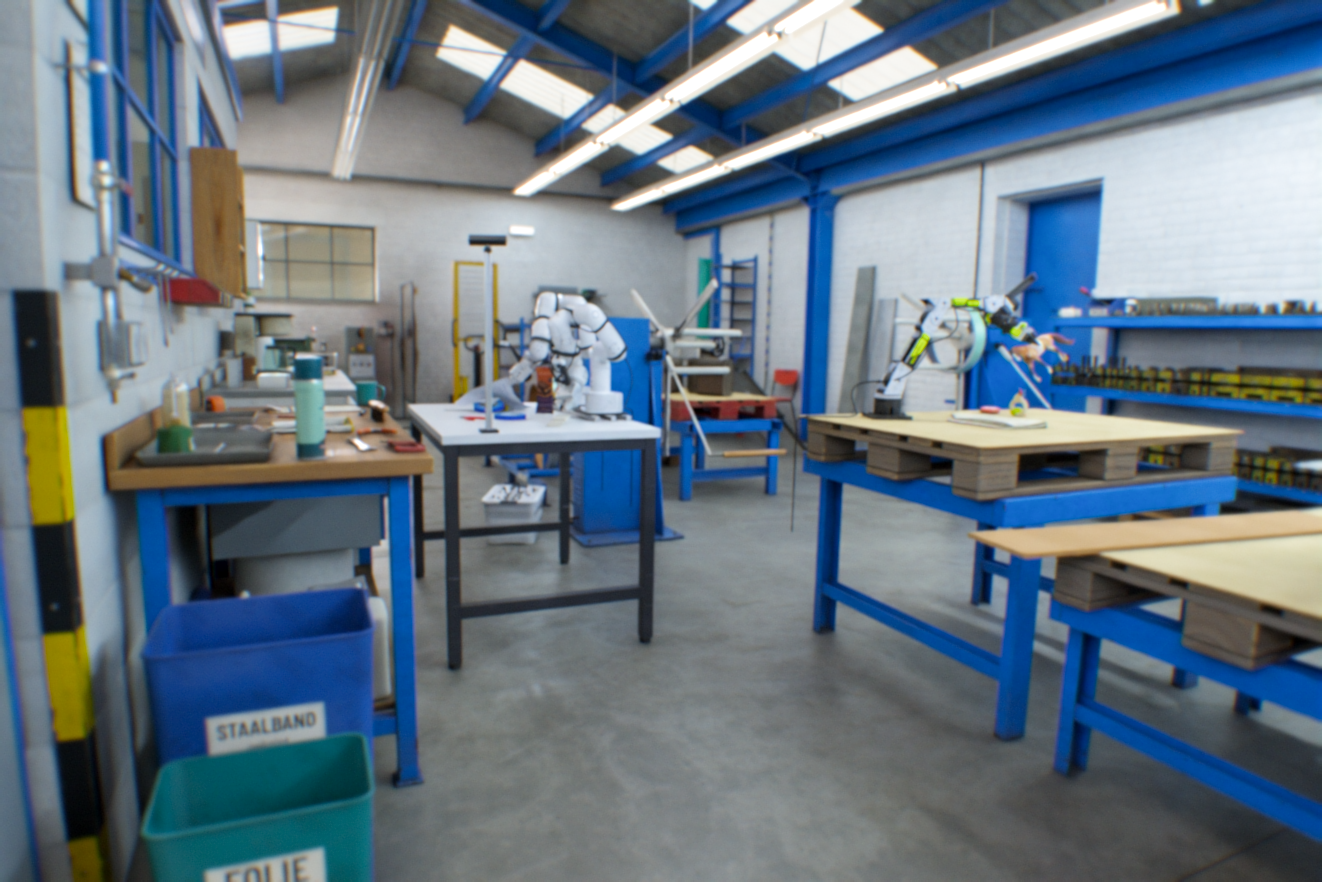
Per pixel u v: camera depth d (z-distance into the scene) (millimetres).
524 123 10198
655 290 11747
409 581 1935
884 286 7900
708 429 5569
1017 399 2980
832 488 3082
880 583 3762
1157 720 2397
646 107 6278
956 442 2171
